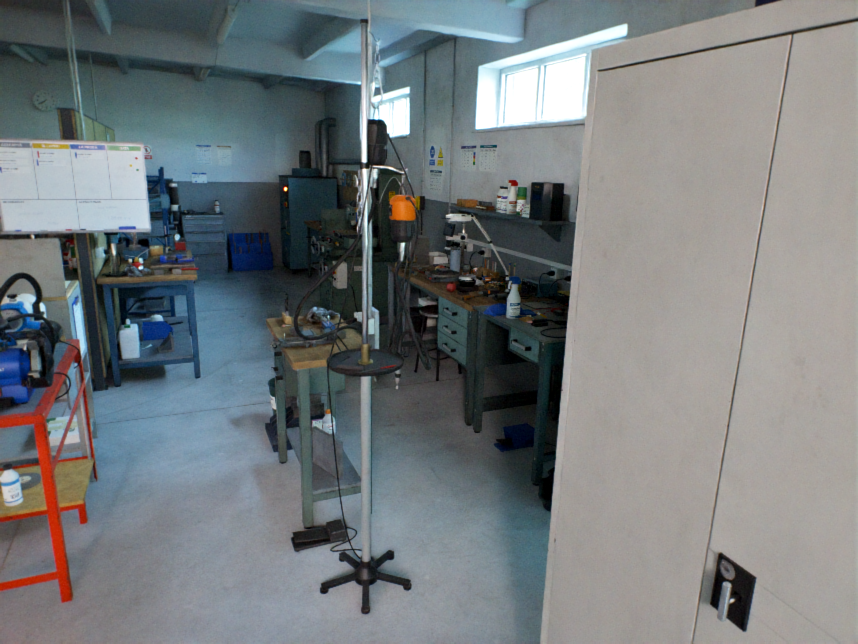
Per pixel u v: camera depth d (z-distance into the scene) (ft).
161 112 28.957
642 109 3.675
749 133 3.016
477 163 16.733
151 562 8.558
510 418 13.766
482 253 16.368
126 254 16.602
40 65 26.662
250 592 8.016
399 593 8.069
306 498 9.271
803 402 2.864
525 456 11.978
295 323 7.264
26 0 17.191
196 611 7.655
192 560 8.623
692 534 3.573
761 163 2.968
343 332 9.766
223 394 14.733
